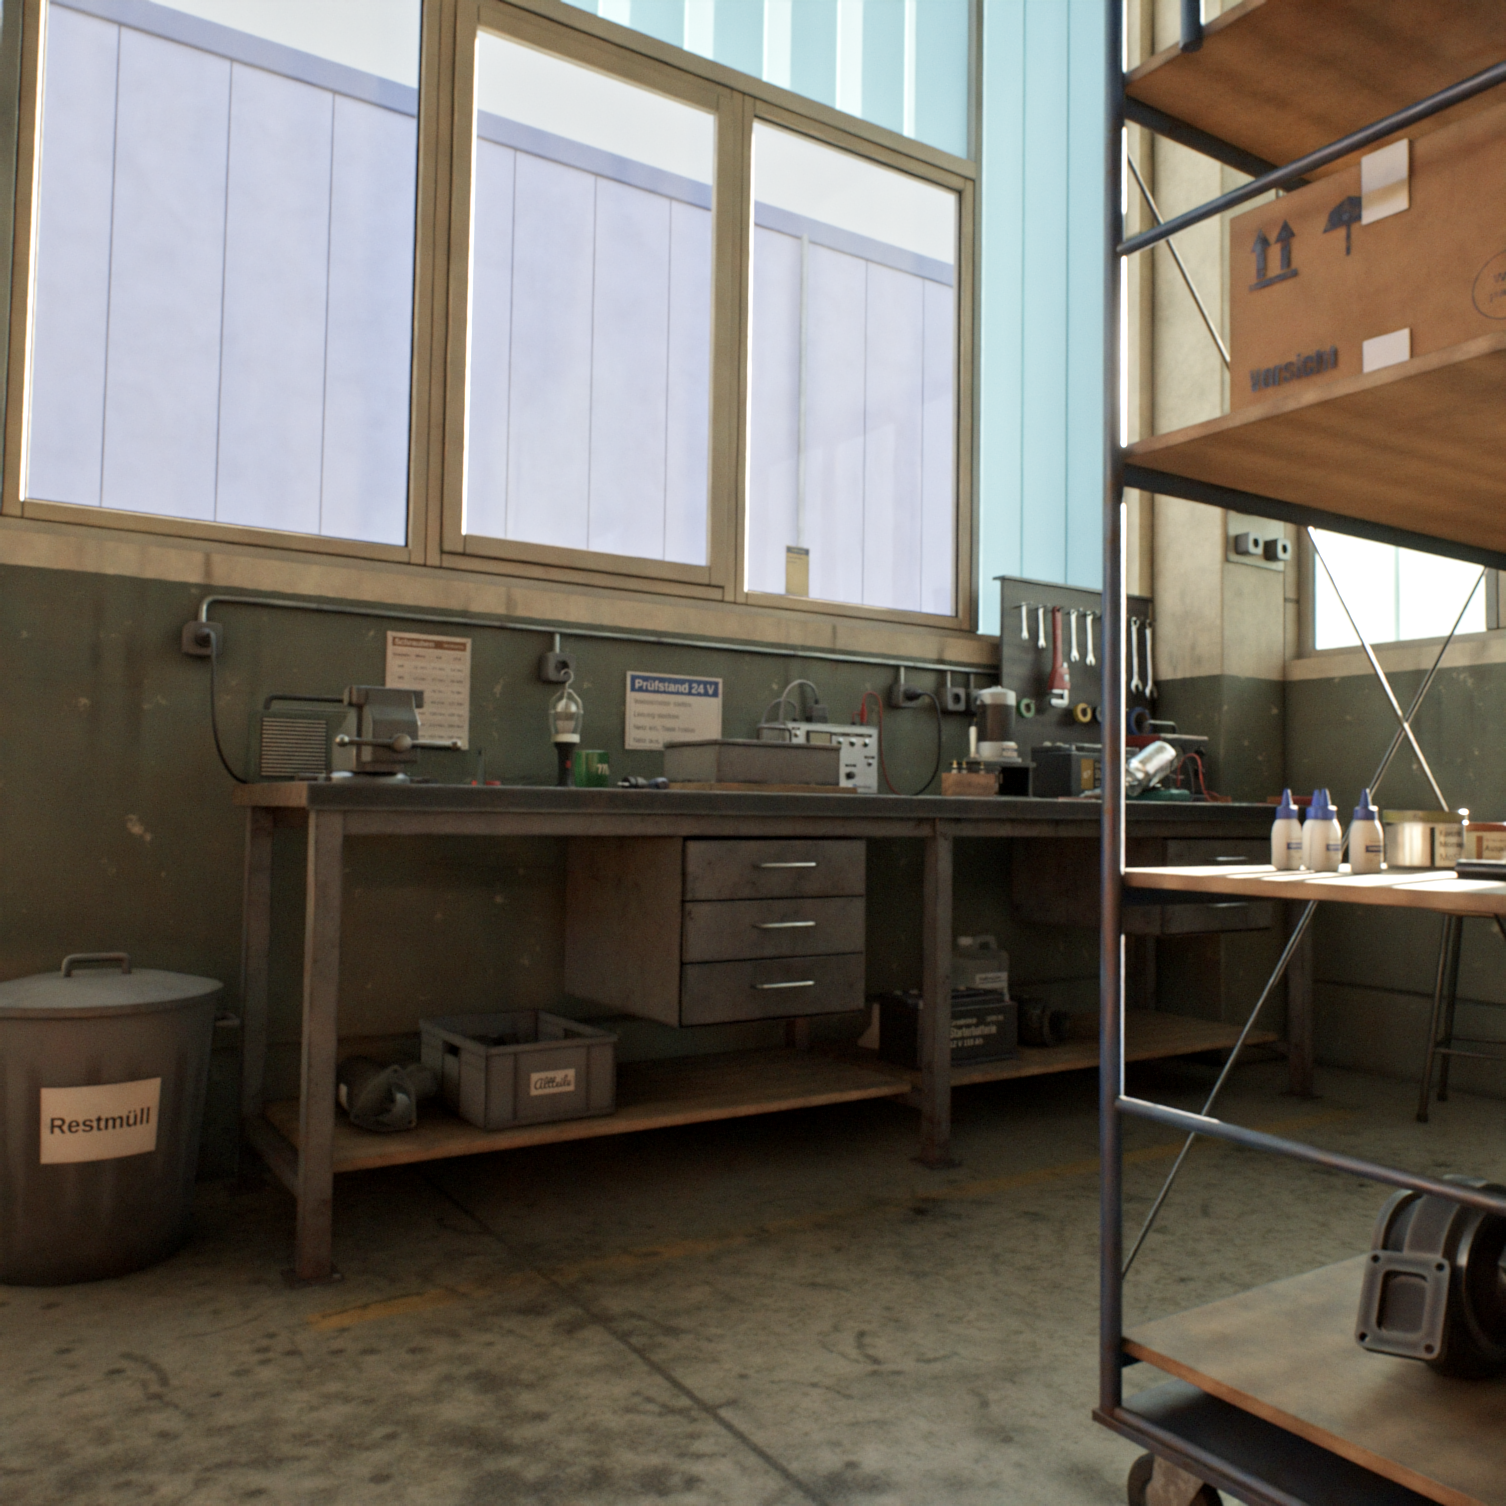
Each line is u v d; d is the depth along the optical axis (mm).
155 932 2718
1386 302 1252
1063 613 4160
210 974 2775
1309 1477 1276
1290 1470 1289
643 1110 2718
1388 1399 1274
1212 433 1363
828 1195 2728
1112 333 1456
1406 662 4062
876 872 3794
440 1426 1688
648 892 2743
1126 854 3546
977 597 4139
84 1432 1658
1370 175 1268
